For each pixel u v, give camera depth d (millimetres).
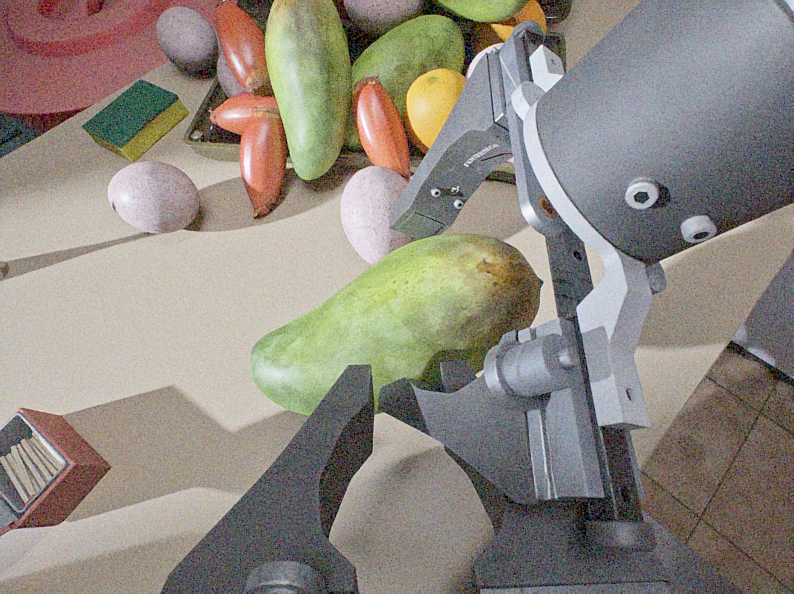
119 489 271
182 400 295
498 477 102
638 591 88
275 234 357
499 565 92
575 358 88
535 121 104
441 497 255
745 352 998
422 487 258
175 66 479
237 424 285
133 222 330
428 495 256
